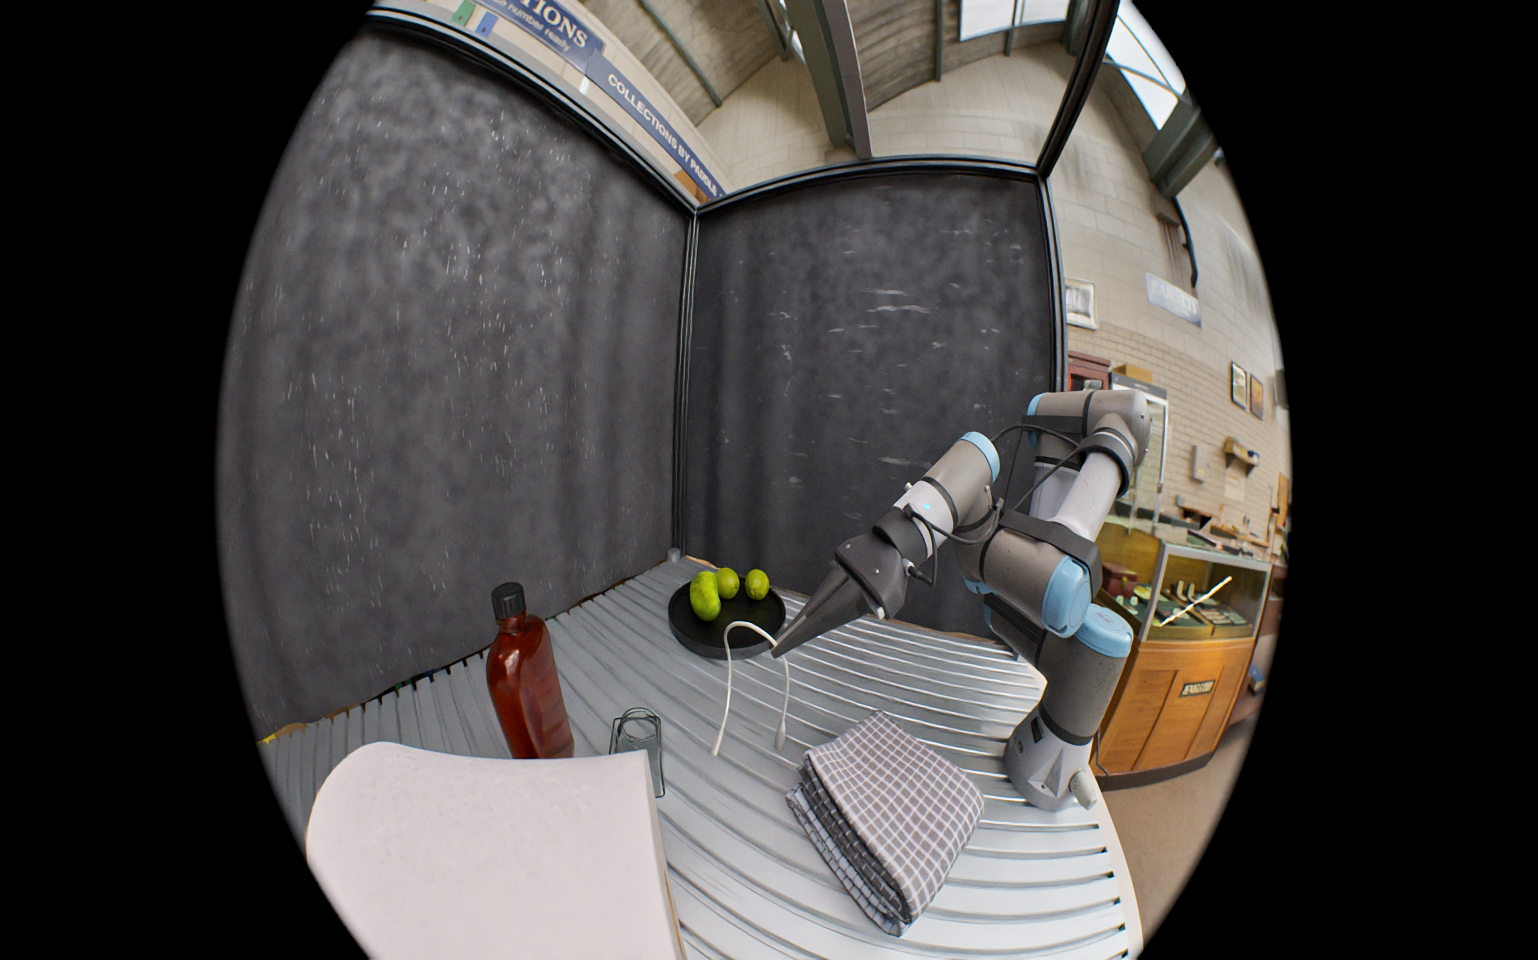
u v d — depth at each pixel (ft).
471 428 1.120
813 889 0.550
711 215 2.332
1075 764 0.506
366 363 0.568
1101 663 0.509
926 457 1.794
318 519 0.382
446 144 0.601
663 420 2.549
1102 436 0.578
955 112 5.962
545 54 1.608
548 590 1.620
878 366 1.883
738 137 10.145
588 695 1.158
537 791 0.297
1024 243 1.252
